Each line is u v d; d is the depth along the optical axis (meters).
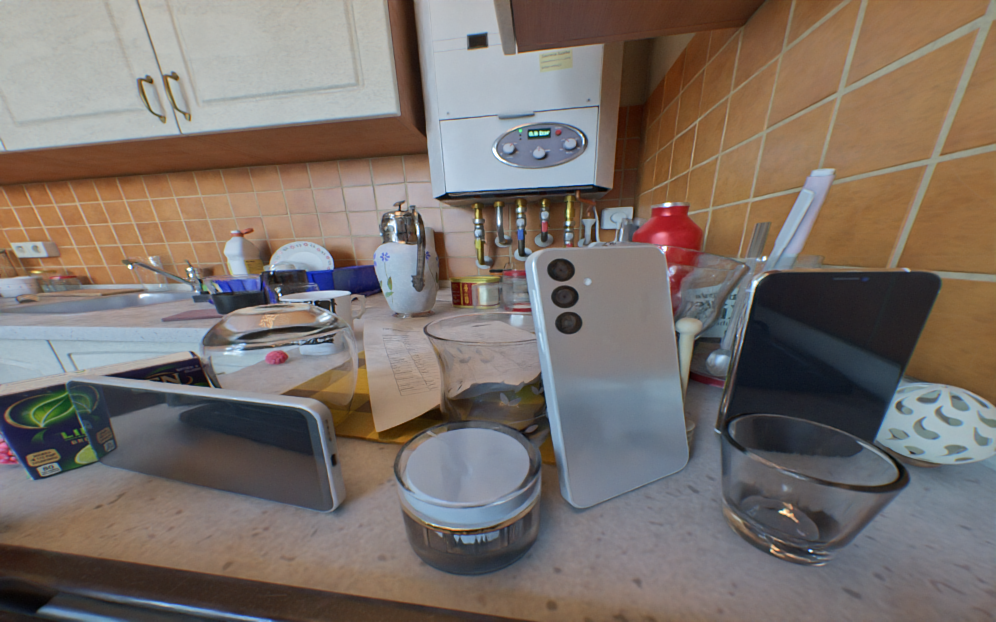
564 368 0.147
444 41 0.647
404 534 0.144
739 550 0.132
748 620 0.108
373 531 0.146
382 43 0.623
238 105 0.701
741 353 0.177
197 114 0.721
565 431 0.148
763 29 0.389
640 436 0.166
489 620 0.103
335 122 0.709
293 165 1.023
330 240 1.092
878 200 0.255
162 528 0.151
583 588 0.119
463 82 0.666
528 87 0.653
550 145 0.681
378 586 0.122
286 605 0.109
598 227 0.911
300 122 0.698
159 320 0.650
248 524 0.152
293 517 0.155
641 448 0.166
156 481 0.183
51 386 0.183
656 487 0.168
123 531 0.150
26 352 0.683
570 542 0.138
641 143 0.852
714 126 0.496
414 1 0.676
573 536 0.141
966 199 0.203
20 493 0.176
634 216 0.910
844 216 0.284
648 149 0.797
